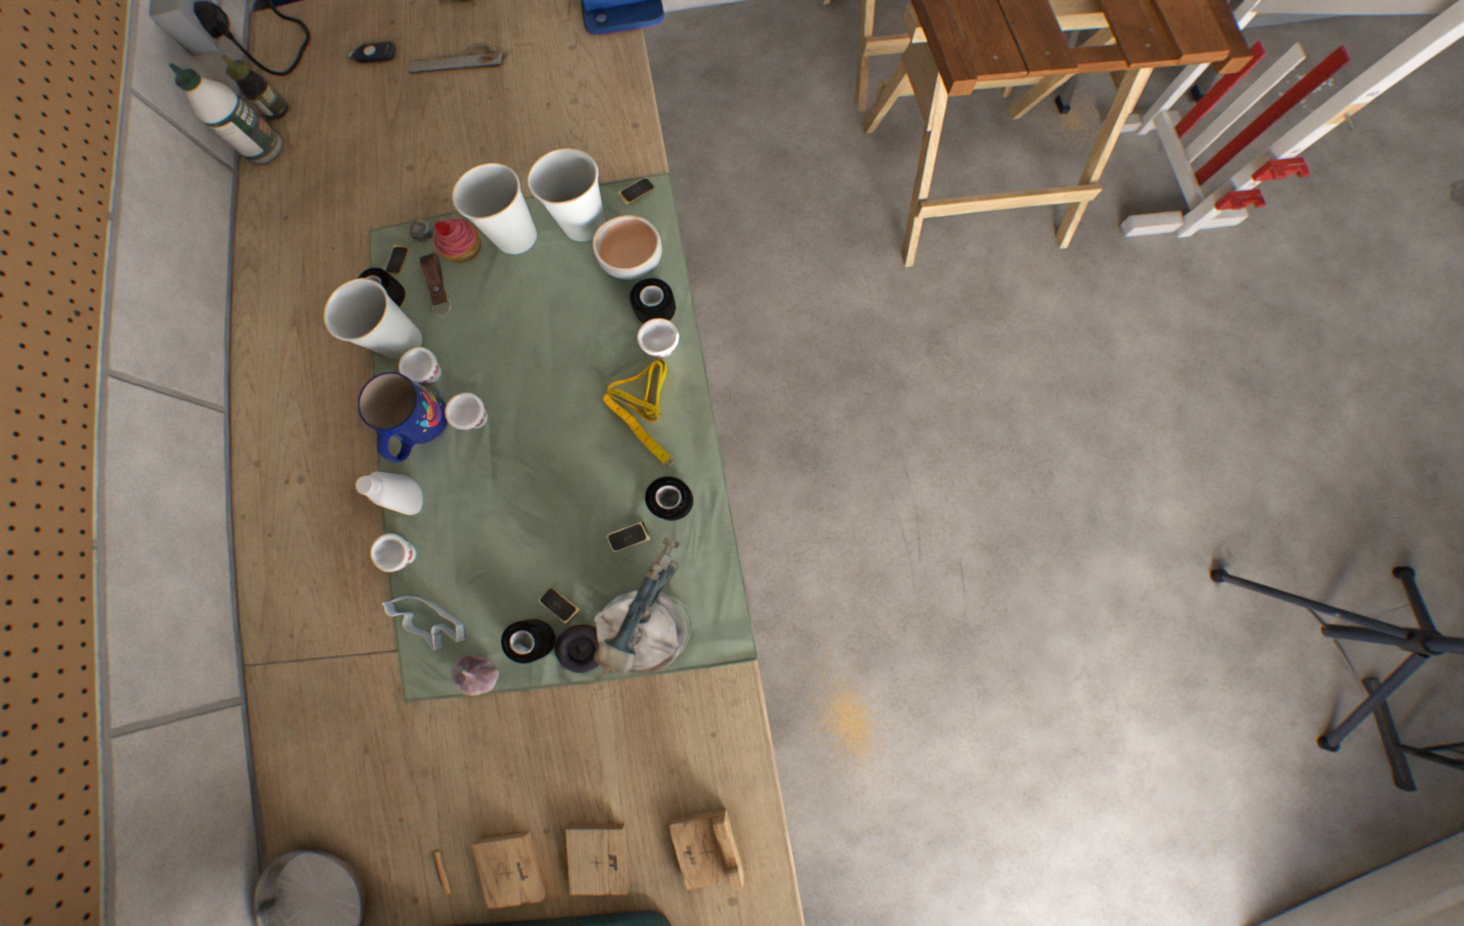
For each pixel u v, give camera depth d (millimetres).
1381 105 1950
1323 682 1631
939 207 1673
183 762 757
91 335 711
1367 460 1737
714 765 845
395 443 946
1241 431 1773
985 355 1851
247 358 986
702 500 909
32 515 610
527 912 817
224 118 936
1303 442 1757
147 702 727
